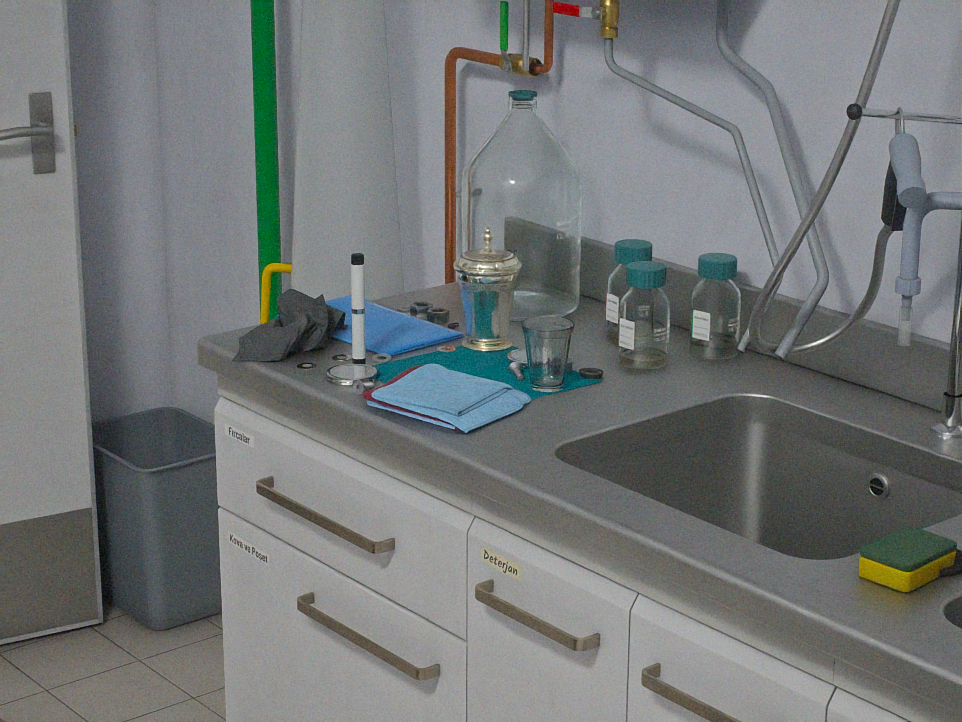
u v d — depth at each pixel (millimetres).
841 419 2603
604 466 2580
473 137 3313
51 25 3663
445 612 2618
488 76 3252
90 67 3974
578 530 2314
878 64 2341
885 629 2007
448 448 2495
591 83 3063
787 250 2461
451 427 2559
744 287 2866
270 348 2830
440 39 3330
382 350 2857
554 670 2460
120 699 3753
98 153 4033
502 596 2514
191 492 3967
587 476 2404
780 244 2822
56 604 3987
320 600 2856
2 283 3752
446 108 3258
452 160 3283
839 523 2638
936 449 2496
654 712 2326
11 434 3843
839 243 2736
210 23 3876
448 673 2640
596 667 2394
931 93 2566
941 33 2536
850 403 2661
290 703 2979
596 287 3112
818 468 2651
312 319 2860
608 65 2799
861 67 2647
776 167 2800
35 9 3641
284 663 2970
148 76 4062
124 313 4163
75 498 3946
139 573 4008
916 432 2555
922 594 2087
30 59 3662
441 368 2716
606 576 2359
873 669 1994
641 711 2344
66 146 3740
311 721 2942
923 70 2569
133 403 4231
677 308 2979
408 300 3116
